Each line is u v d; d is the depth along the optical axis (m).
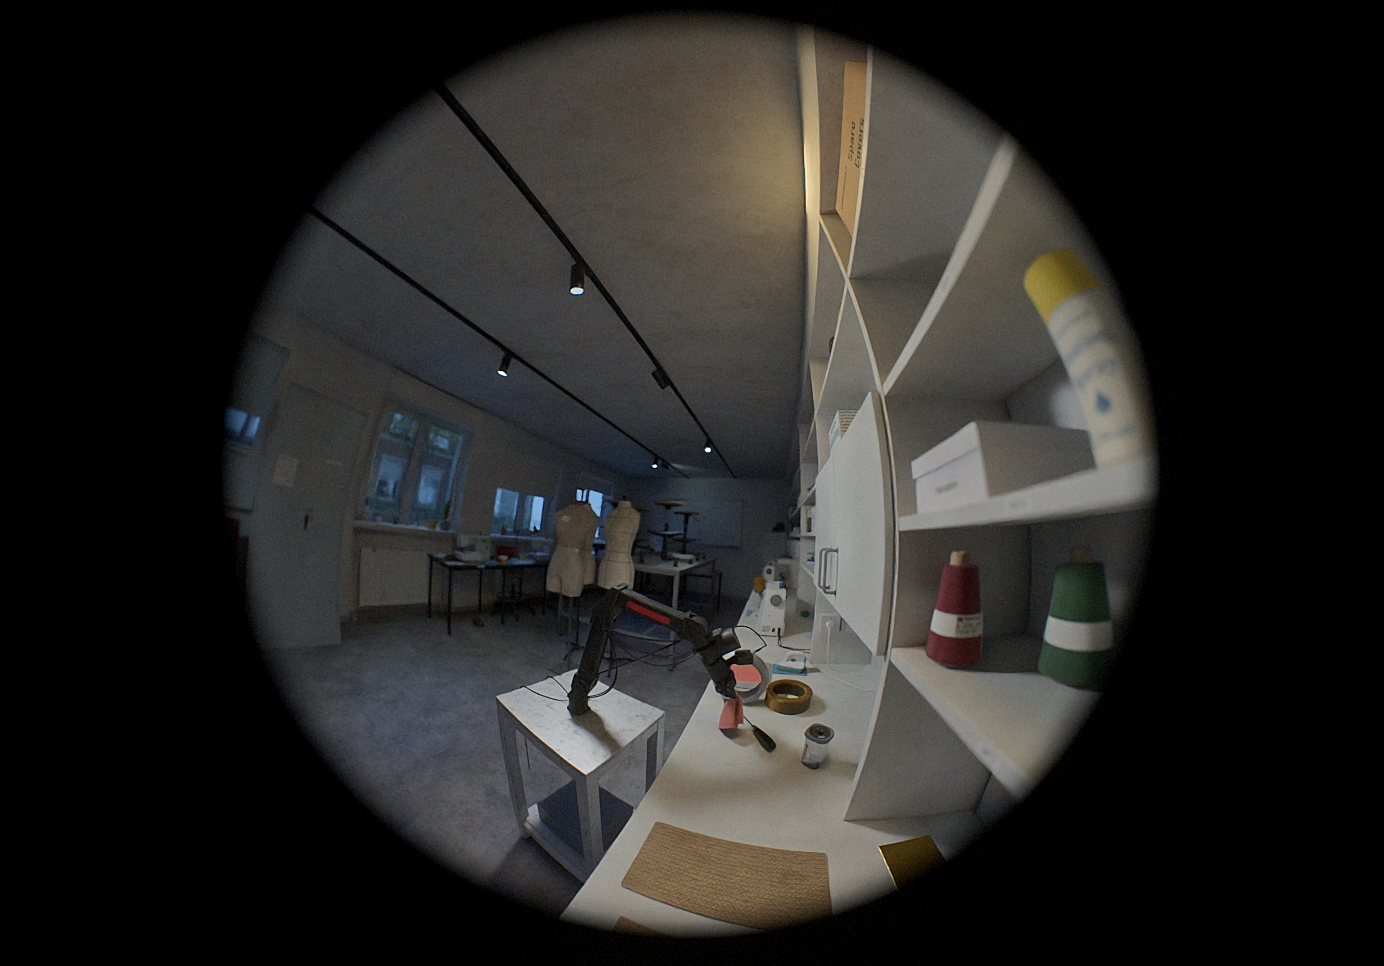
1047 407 0.225
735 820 0.275
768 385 2.144
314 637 0.735
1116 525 0.107
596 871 0.150
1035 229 0.078
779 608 1.400
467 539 2.312
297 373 0.850
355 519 1.436
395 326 1.225
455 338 1.508
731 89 0.344
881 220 0.333
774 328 1.483
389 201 0.456
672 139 0.520
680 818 0.281
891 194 0.275
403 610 1.811
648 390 2.384
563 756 0.407
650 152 0.566
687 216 0.836
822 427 1.236
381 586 1.586
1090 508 0.071
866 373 0.858
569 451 4.542
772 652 1.153
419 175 0.421
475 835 0.323
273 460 0.635
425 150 0.343
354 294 0.827
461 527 2.579
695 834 0.243
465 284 1.061
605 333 1.624
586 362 1.958
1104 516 0.126
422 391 2.047
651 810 0.296
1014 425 0.183
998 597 0.274
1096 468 0.128
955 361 0.283
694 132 0.494
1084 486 0.070
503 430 3.204
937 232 0.307
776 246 0.936
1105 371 0.059
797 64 0.231
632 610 0.654
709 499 5.818
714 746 0.510
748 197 0.727
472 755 0.698
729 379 2.118
